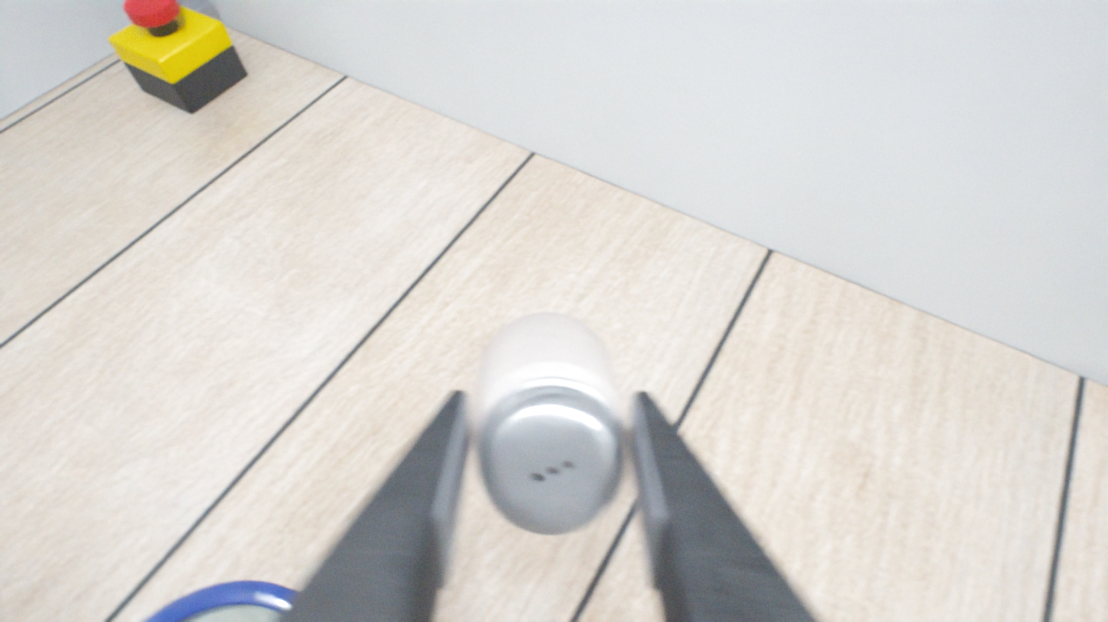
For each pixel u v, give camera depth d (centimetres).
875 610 31.9
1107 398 38.5
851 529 34.2
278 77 57.6
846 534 34.0
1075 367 39.1
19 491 35.9
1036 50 27.8
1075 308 36.1
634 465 16.6
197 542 34.1
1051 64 27.9
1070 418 37.7
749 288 43.5
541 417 15.1
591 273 44.4
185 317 42.6
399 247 45.9
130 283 44.3
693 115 40.3
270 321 42.3
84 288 44.0
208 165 51.0
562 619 31.8
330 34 54.3
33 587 32.9
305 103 55.4
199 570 33.3
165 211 48.2
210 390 39.4
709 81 37.8
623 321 42.0
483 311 42.6
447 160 51.1
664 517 13.0
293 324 42.2
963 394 38.7
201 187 49.6
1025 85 29.1
